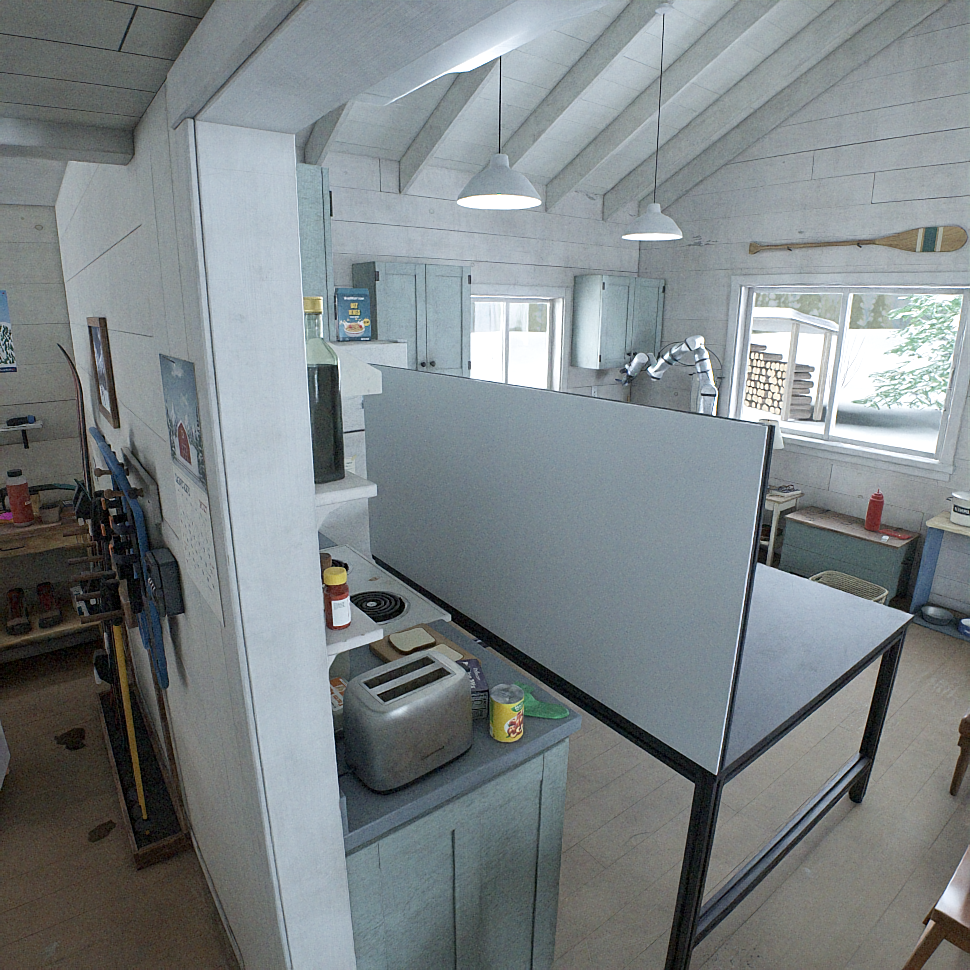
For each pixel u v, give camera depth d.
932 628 3.641
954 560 3.852
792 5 3.377
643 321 5.235
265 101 0.634
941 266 3.649
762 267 4.587
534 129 3.817
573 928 1.850
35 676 3.105
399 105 3.450
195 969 1.692
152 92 0.836
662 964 1.731
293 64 0.536
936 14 3.396
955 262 3.585
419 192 4.085
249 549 0.852
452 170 4.193
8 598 2.998
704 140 4.278
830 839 2.159
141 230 1.070
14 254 2.864
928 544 3.694
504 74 3.420
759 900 1.928
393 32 0.474
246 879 1.307
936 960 1.692
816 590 2.321
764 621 2.088
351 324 3.464
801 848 2.125
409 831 1.180
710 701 1.362
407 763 1.198
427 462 2.168
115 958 1.706
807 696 1.668
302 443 0.865
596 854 2.124
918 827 2.190
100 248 1.589
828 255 4.187
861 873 2.010
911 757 2.564
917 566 4.042
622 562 1.511
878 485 4.173
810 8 3.430
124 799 2.229
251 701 0.909
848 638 1.969
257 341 0.796
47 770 2.451
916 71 3.547
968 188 3.458
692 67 3.562
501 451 1.824
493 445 1.850
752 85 3.912
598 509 1.548
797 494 4.522
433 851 1.246
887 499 4.139
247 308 0.779
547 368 5.264
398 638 1.719
